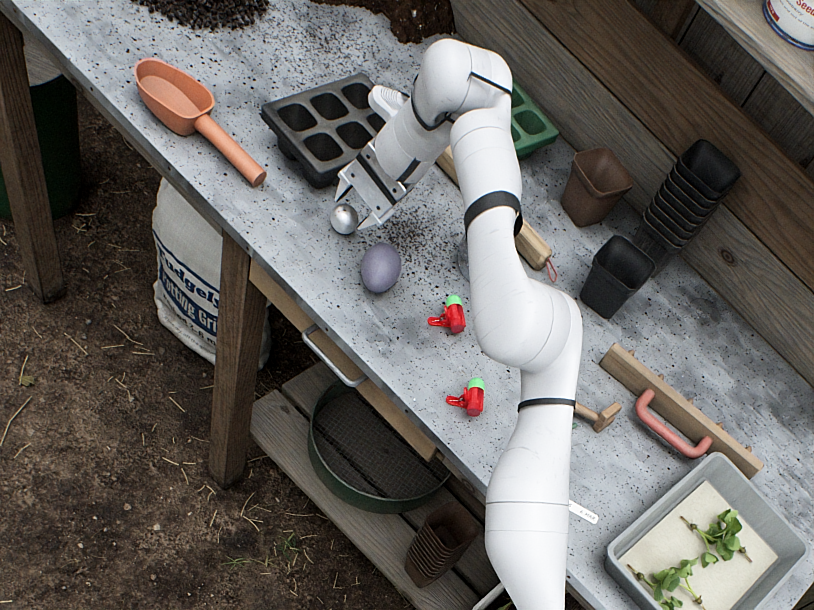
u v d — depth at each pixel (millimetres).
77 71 1256
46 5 1273
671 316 1468
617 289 1343
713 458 1316
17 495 1855
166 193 1828
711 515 1325
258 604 1944
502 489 898
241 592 1940
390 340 1257
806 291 1417
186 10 1336
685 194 1326
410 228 1346
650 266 1376
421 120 997
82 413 1968
